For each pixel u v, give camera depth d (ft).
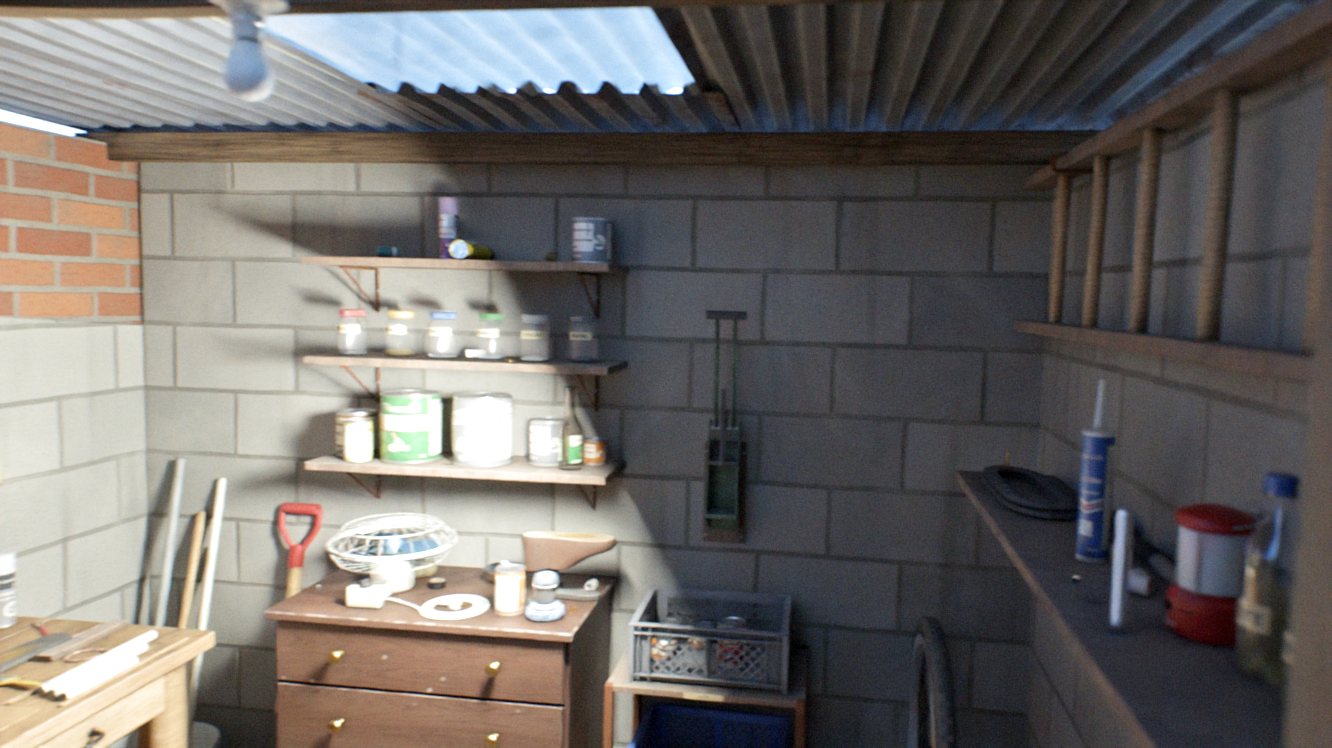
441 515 8.758
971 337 7.913
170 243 8.947
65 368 8.172
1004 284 7.840
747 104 6.983
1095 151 5.552
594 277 8.359
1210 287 3.932
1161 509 4.993
